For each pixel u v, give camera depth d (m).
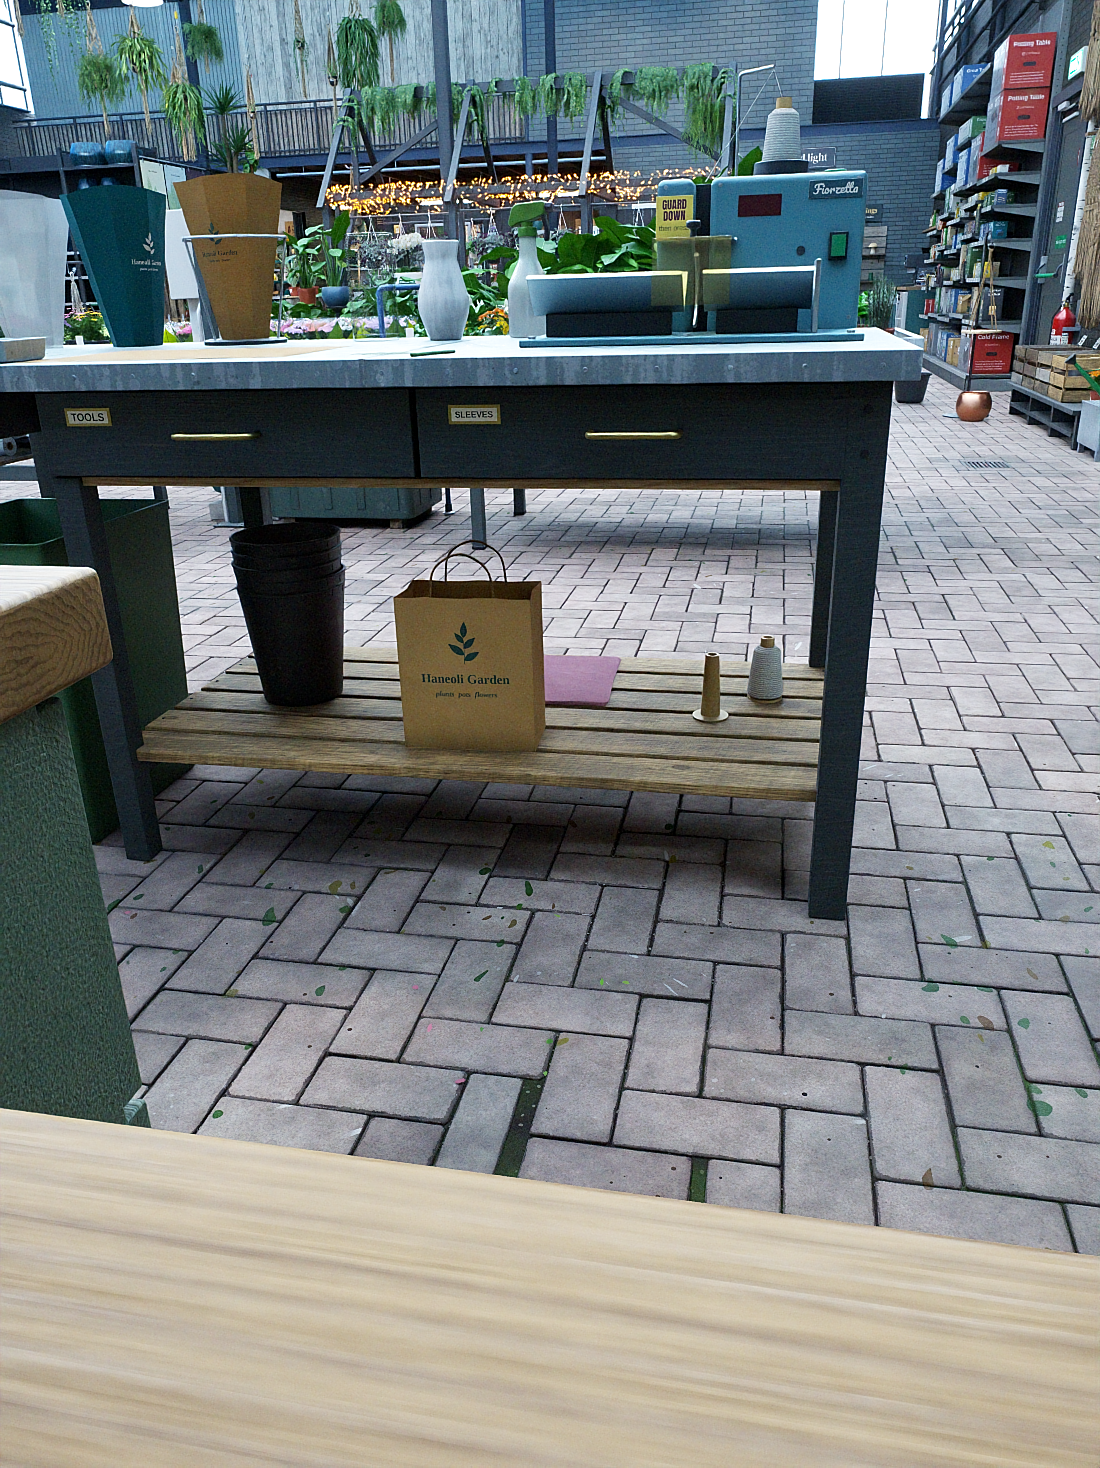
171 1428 0.085
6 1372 0.089
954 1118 1.374
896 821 2.133
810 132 17.200
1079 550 4.207
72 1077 0.374
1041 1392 0.085
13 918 0.340
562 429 1.592
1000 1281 0.095
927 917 1.808
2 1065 0.339
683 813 2.193
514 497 5.168
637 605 3.644
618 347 1.675
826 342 1.642
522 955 1.738
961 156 11.664
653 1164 1.314
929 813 2.161
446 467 1.648
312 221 20.598
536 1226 0.102
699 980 1.660
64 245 15.745
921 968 1.679
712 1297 0.094
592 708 2.145
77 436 1.751
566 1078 1.462
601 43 17.317
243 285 2.167
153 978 1.704
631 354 1.495
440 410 1.617
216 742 2.020
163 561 2.279
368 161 18.641
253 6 18.745
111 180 15.328
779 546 4.411
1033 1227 1.211
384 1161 0.110
